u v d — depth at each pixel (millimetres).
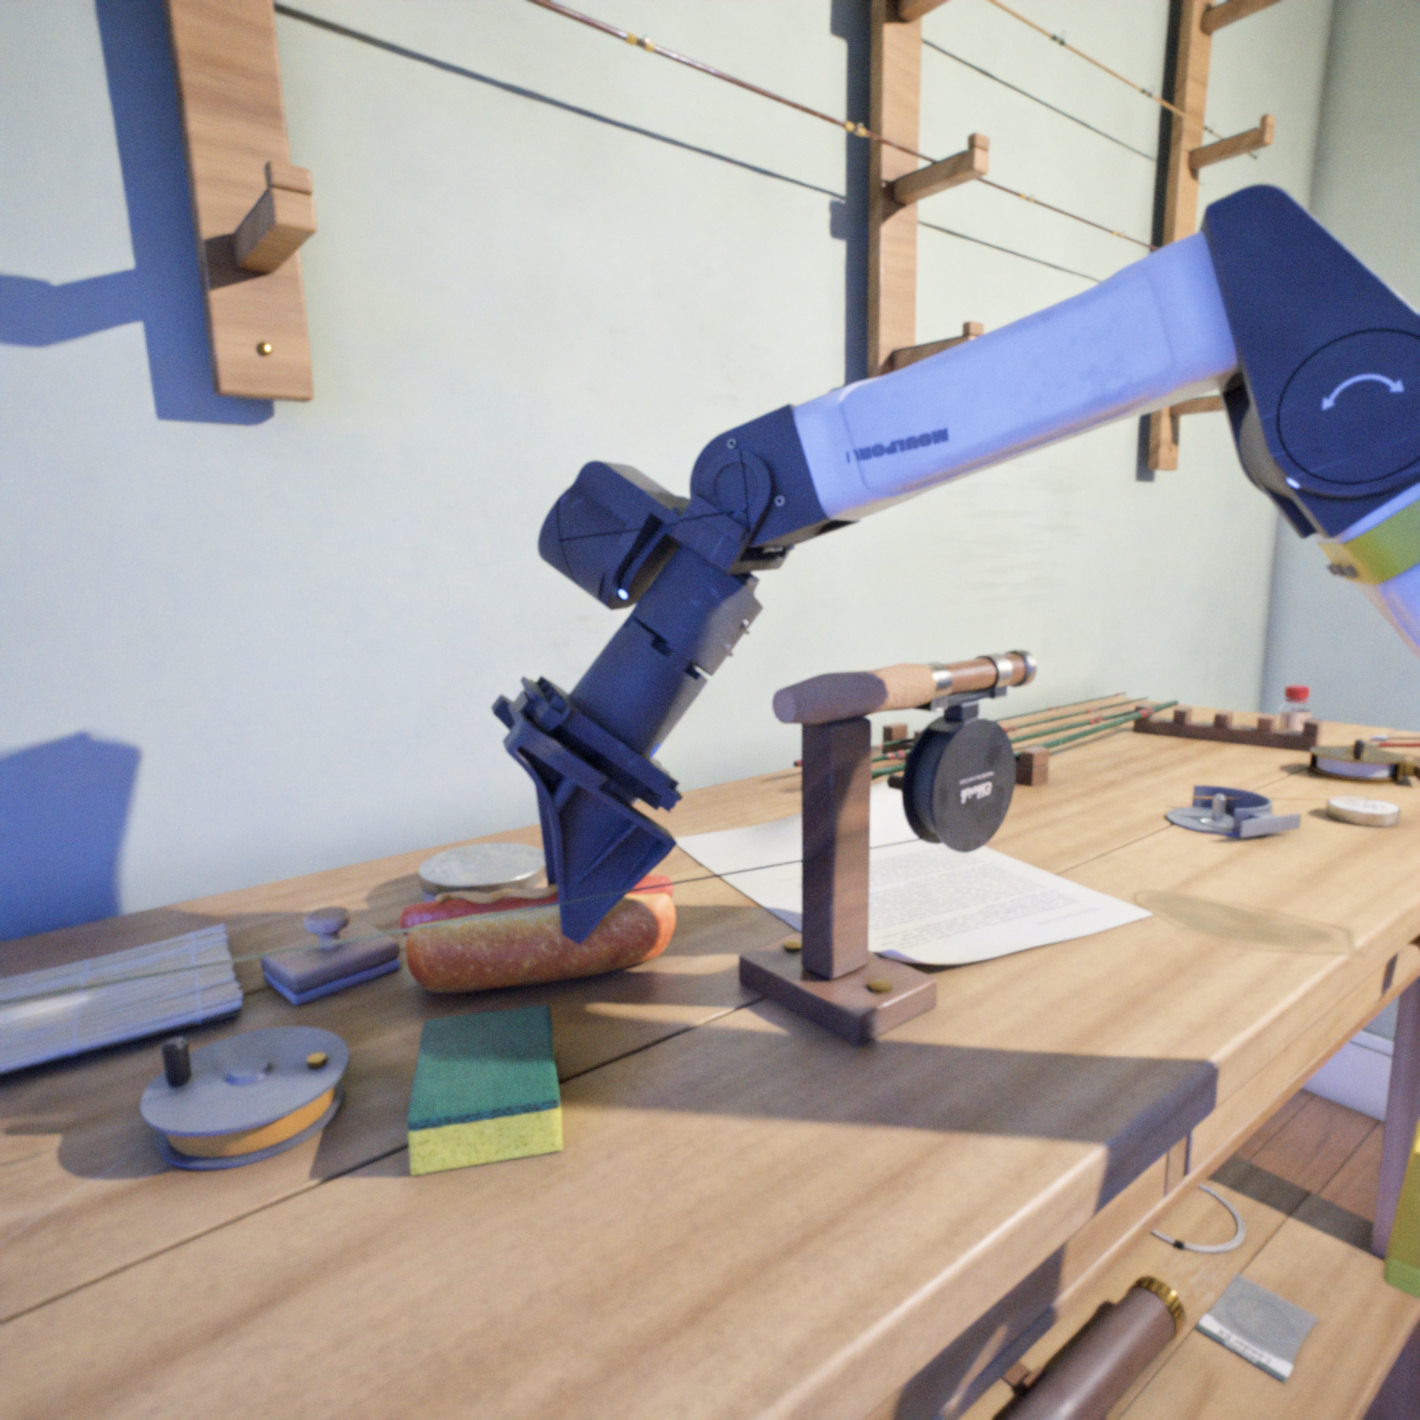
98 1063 434
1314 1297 1053
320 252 660
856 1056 428
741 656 961
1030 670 544
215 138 580
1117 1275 1084
